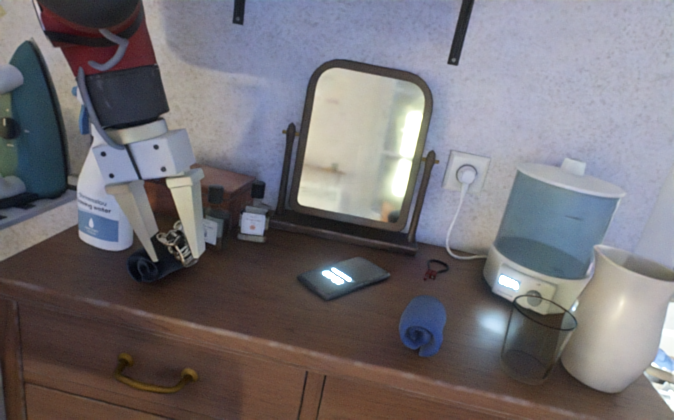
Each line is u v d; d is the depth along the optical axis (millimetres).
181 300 576
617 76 806
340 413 565
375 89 789
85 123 638
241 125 926
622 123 830
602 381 543
